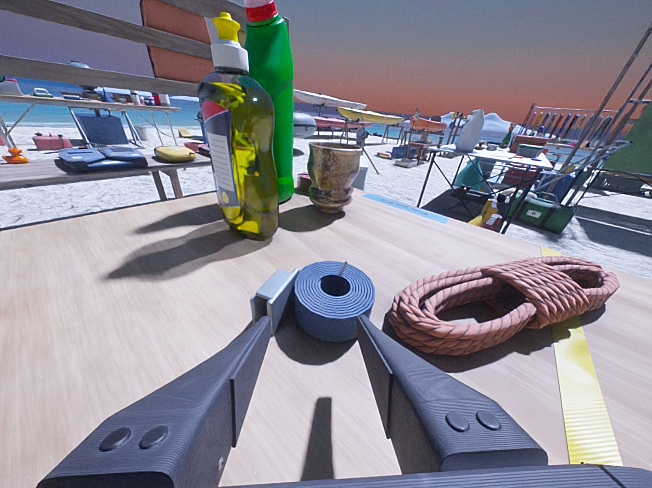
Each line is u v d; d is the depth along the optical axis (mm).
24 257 202
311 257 243
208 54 1498
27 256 204
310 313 142
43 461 94
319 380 132
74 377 122
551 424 123
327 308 144
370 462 102
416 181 3700
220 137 203
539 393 137
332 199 329
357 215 359
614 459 111
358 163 315
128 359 133
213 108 193
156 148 1768
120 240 239
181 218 295
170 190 2331
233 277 204
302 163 4150
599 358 163
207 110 199
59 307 160
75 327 147
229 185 226
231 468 97
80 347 136
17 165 1327
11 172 1216
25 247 215
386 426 70
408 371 67
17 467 92
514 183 2701
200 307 171
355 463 102
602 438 119
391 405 69
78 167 1278
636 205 3612
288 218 325
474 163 2453
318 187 327
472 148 1461
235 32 184
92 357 132
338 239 284
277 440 106
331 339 149
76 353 133
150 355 136
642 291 243
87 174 1299
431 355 153
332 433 111
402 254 266
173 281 192
